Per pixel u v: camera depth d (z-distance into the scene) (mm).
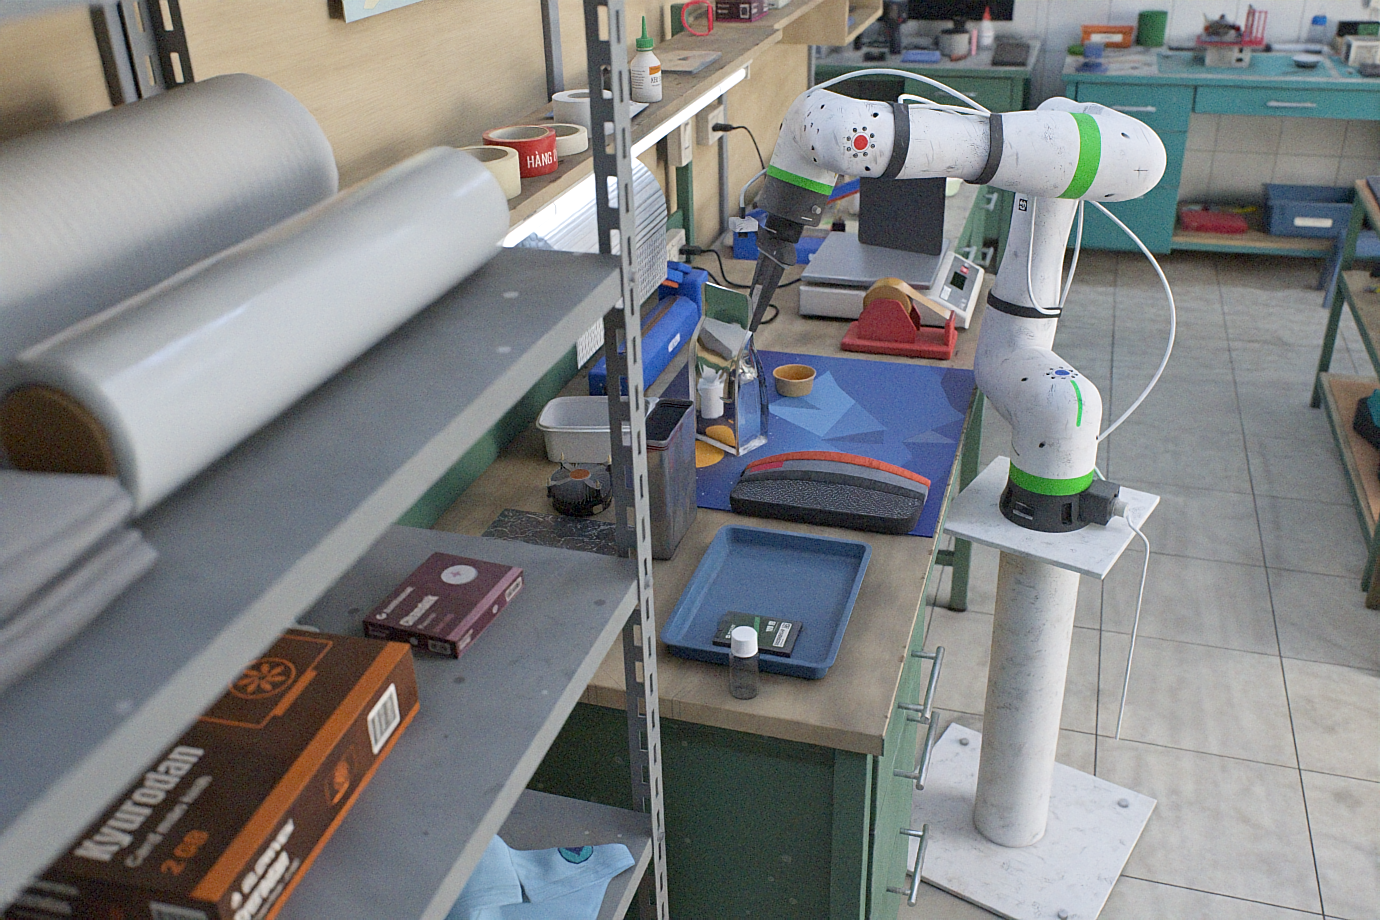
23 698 615
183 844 899
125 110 1012
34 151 909
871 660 1563
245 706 1037
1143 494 2182
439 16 1814
